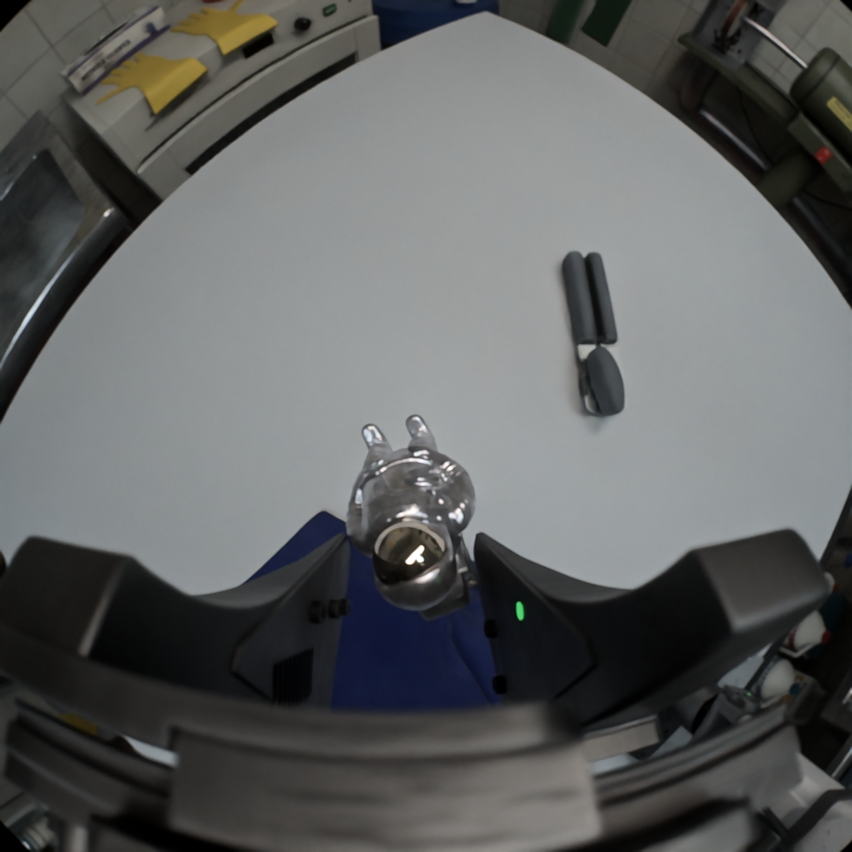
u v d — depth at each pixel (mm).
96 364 404
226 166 445
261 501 389
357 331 414
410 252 428
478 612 353
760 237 454
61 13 237
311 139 451
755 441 410
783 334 432
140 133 439
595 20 769
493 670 370
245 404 402
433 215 435
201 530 383
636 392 413
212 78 460
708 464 404
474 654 372
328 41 545
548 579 84
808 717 702
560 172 451
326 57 581
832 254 763
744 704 235
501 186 444
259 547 383
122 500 383
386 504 124
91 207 405
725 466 405
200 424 397
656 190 454
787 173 582
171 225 431
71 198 601
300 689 74
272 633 63
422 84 471
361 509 146
